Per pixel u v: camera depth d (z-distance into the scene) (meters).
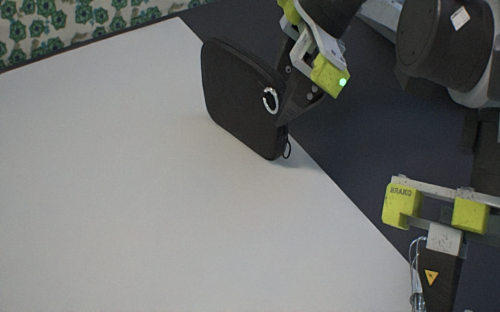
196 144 0.787
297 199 0.710
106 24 1.006
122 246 0.663
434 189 0.465
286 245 0.659
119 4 1.004
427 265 0.450
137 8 1.022
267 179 0.736
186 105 0.849
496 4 0.425
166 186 0.731
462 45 0.417
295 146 0.779
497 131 0.439
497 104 0.441
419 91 0.446
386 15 0.700
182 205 0.707
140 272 0.636
